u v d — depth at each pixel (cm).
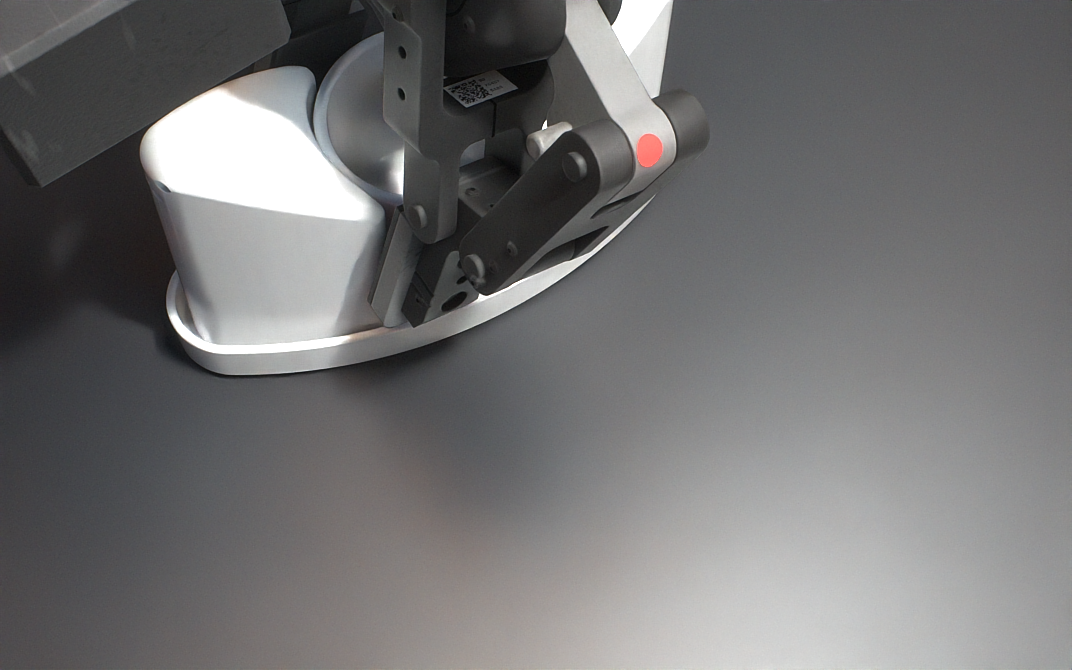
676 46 48.6
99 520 42.8
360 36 41.1
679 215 46.6
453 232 37.1
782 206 46.8
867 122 47.9
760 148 47.5
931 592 42.9
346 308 42.3
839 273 46.1
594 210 33.0
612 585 42.7
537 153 32.8
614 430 44.2
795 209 46.8
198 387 44.3
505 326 45.2
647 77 41.5
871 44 48.9
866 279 46.1
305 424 44.0
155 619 41.9
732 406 44.6
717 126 47.7
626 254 46.1
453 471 43.6
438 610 42.3
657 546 43.1
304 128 39.2
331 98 40.8
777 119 47.9
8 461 43.3
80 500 43.0
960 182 47.3
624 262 46.0
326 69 41.4
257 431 43.9
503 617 42.3
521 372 44.7
